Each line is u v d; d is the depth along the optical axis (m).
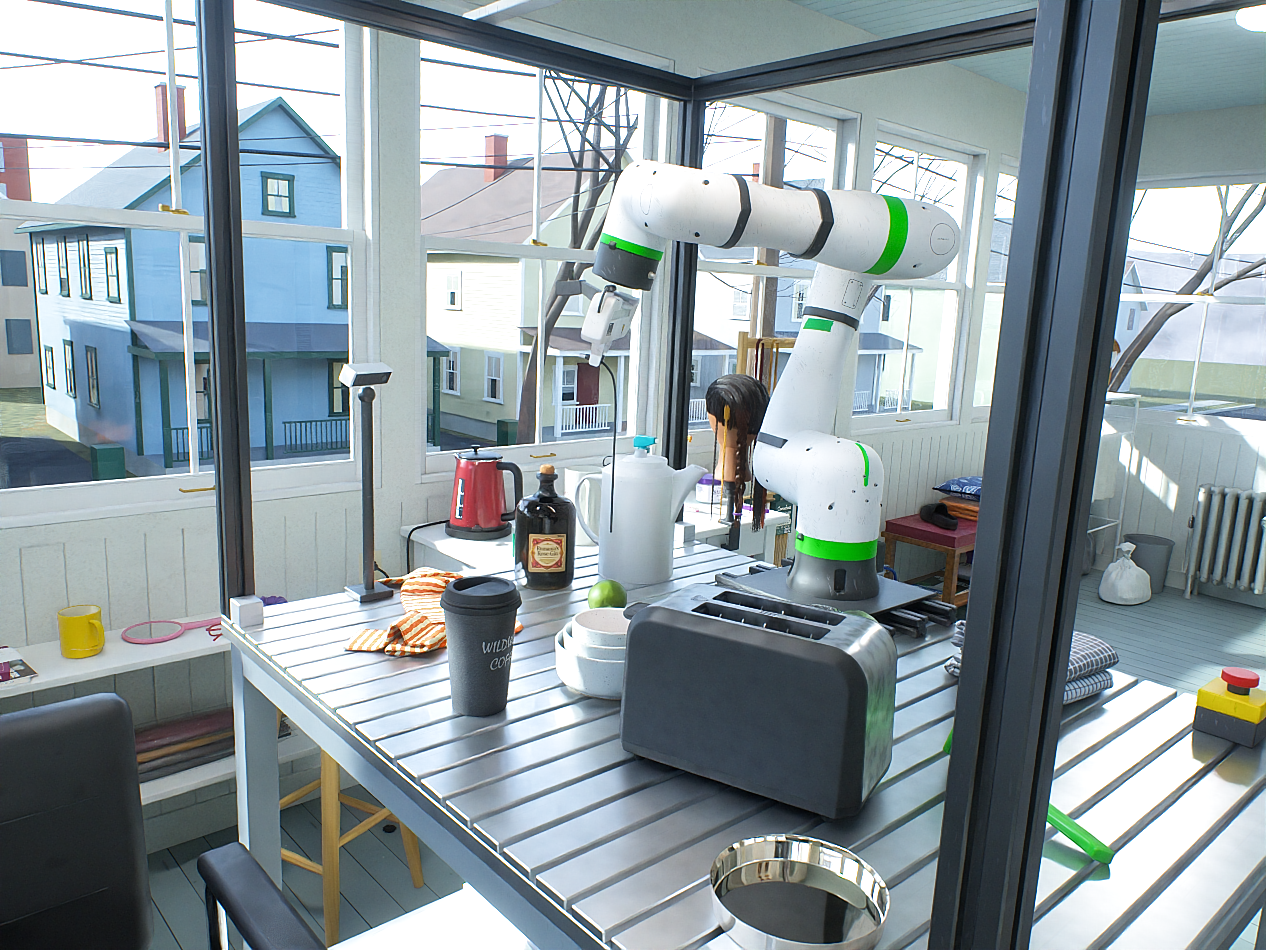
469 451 2.778
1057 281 0.433
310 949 1.020
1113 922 0.793
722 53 3.128
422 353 2.614
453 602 1.093
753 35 3.210
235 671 1.437
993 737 0.489
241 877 1.138
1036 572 0.454
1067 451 0.440
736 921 0.739
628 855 0.858
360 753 1.084
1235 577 4.628
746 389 2.635
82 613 2.036
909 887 0.829
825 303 1.654
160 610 2.217
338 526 2.486
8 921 1.114
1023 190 0.441
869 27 3.563
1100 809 0.975
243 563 1.406
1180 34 3.479
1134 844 0.913
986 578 0.474
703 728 0.973
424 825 0.999
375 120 2.373
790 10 3.312
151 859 2.266
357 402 2.509
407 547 2.524
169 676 2.257
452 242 2.618
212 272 1.315
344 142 2.410
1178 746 1.128
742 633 0.949
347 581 2.532
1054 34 0.424
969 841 0.500
